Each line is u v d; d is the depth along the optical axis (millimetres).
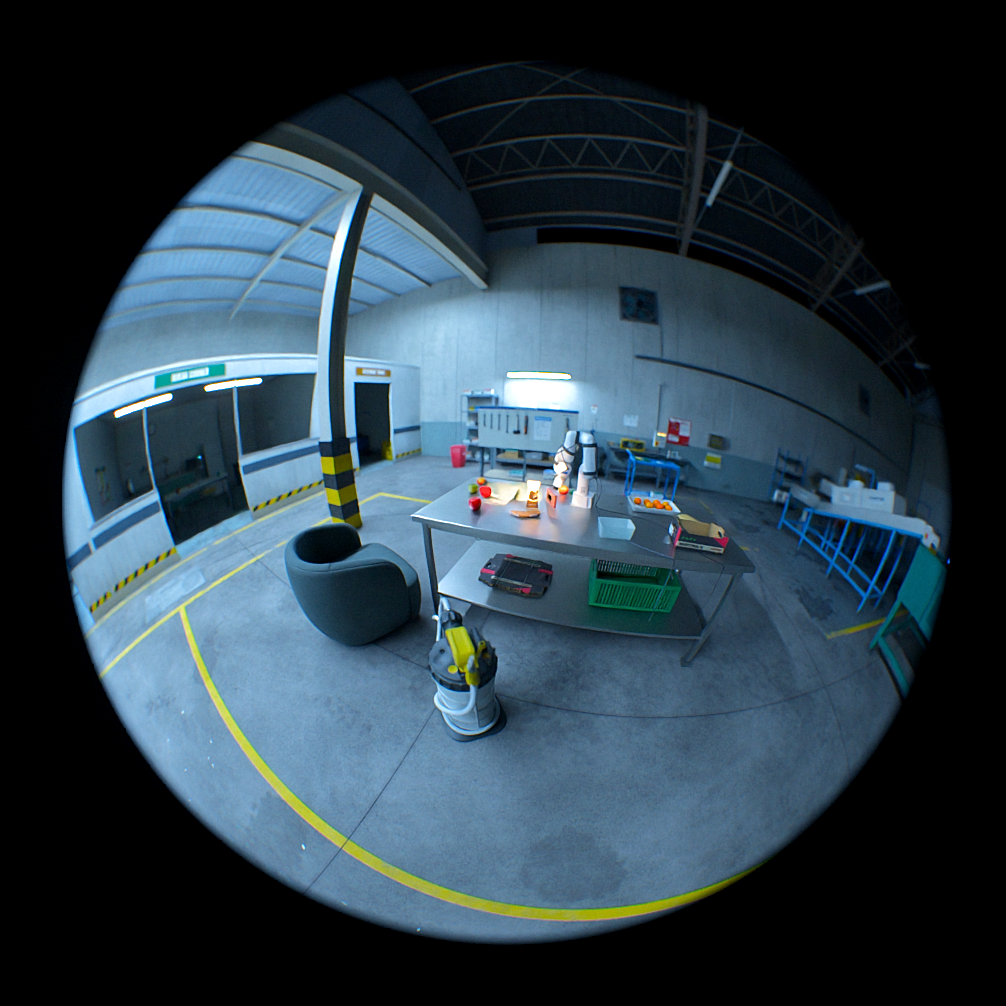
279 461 3309
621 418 5644
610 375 5367
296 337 5472
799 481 4194
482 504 1647
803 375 3194
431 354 6471
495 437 4261
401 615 1535
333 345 2207
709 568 1012
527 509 1593
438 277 5298
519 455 6597
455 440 7176
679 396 4975
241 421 4537
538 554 2191
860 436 2406
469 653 771
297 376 3857
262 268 2018
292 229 1563
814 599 1375
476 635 918
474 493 1826
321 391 2288
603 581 1485
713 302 3695
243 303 2901
